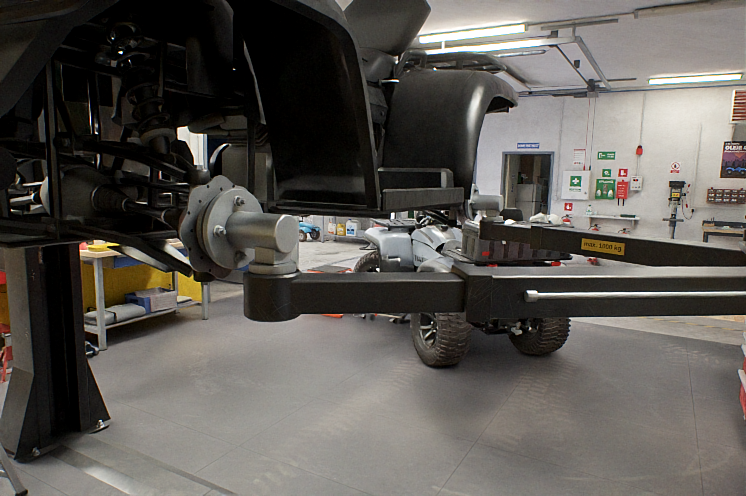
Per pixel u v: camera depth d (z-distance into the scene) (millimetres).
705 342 5198
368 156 1263
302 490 2630
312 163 1431
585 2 4753
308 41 1269
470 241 3981
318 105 1346
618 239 1755
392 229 5734
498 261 3986
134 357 4427
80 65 1358
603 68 7570
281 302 959
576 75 8130
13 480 2492
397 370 4269
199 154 5978
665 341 5201
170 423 3292
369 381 4030
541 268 1098
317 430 3246
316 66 1296
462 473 2813
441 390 3892
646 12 4848
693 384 4117
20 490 2526
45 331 3009
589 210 9493
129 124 1312
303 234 11932
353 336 5133
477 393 3853
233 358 4457
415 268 5746
